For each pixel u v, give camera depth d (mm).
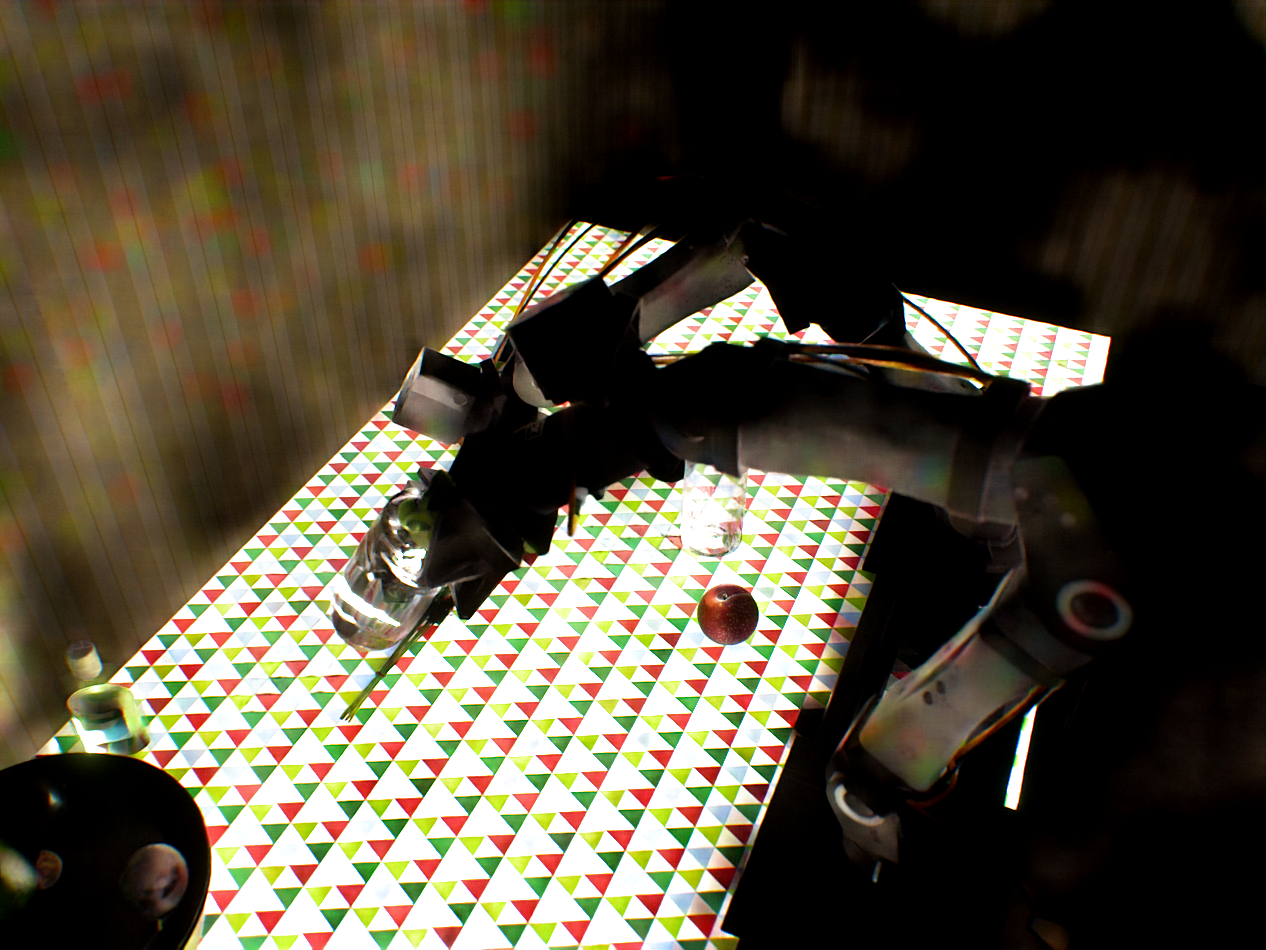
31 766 926
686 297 965
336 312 1448
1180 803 1849
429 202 1582
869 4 2591
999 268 2828
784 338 1543
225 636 1124
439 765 1013
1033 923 1688
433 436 1054
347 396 1523
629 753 1026
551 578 1191
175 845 884
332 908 909
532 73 1756
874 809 790
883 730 764
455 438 1052
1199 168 2512
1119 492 630
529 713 1058
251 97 1202
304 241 1349
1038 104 2569
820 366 1492
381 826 966
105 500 1163
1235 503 2414
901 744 760
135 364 1151
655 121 2282
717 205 2813
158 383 1188
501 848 951
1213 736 1952
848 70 2696
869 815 800
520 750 1026
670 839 960
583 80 1928
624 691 1079
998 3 2482
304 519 1255
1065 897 1721
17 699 1125
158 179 1113
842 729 1008
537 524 807
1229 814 1835
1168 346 2771
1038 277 2802
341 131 1358
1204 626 2145
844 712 1015
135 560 1228
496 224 1780
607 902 916
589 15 1883
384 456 1340
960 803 925
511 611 1155
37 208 994
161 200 1124
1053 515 586
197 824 887
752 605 1098
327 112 1325
